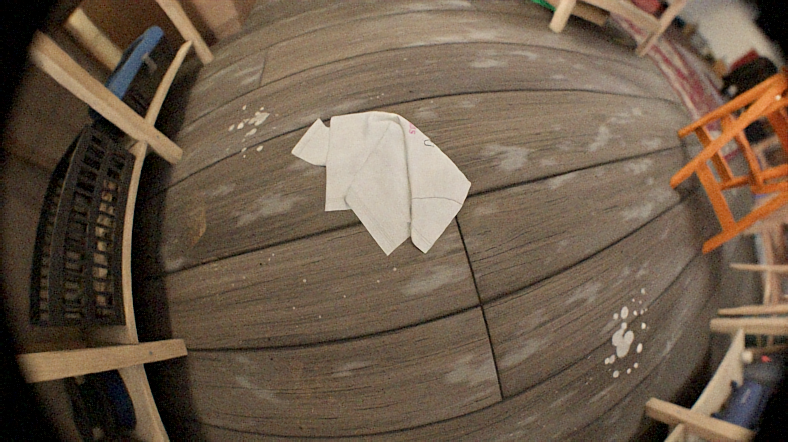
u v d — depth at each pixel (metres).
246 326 0.435
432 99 0.585
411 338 0.437
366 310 0.451
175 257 0.472
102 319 0.193
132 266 0.457
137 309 0.418
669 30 1.338
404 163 0.527
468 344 0.432
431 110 0.574
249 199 0.515
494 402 0.392
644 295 0.436
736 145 0.693
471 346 0.430
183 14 0.428
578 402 0.371
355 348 0.431
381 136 0.548
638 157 0.563
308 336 0.435
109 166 0.274
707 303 0.395
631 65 0.741
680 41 1.280
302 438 0.362
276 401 0.388
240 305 0.448
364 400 0.399
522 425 0.368
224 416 0.357
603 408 0.354
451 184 0.504
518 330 0.436
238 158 0.547
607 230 0.490
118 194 0.308
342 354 0.427
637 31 0.947
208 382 0.383
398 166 0.520
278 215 0.503
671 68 0.834
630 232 0.488
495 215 0.502
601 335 0.418
